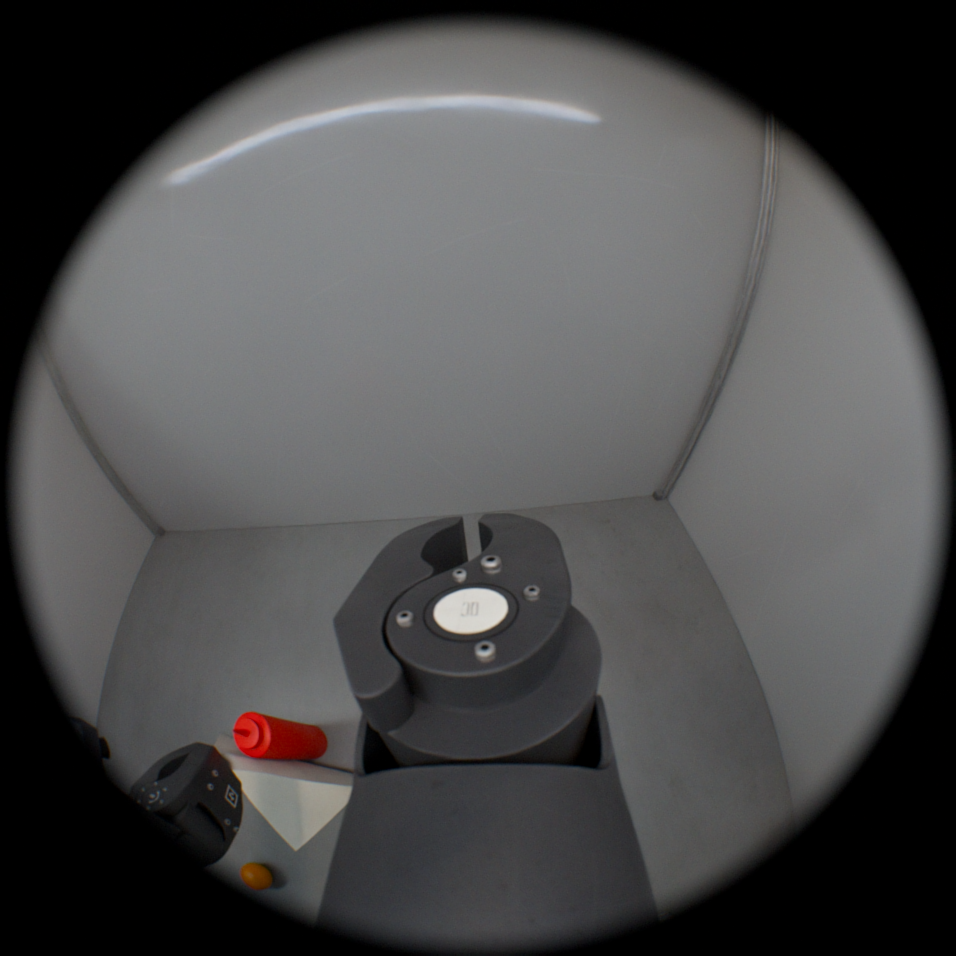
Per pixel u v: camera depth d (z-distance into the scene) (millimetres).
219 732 297
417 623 69
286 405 425
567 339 411
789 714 262
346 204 250
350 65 109
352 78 125
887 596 147
